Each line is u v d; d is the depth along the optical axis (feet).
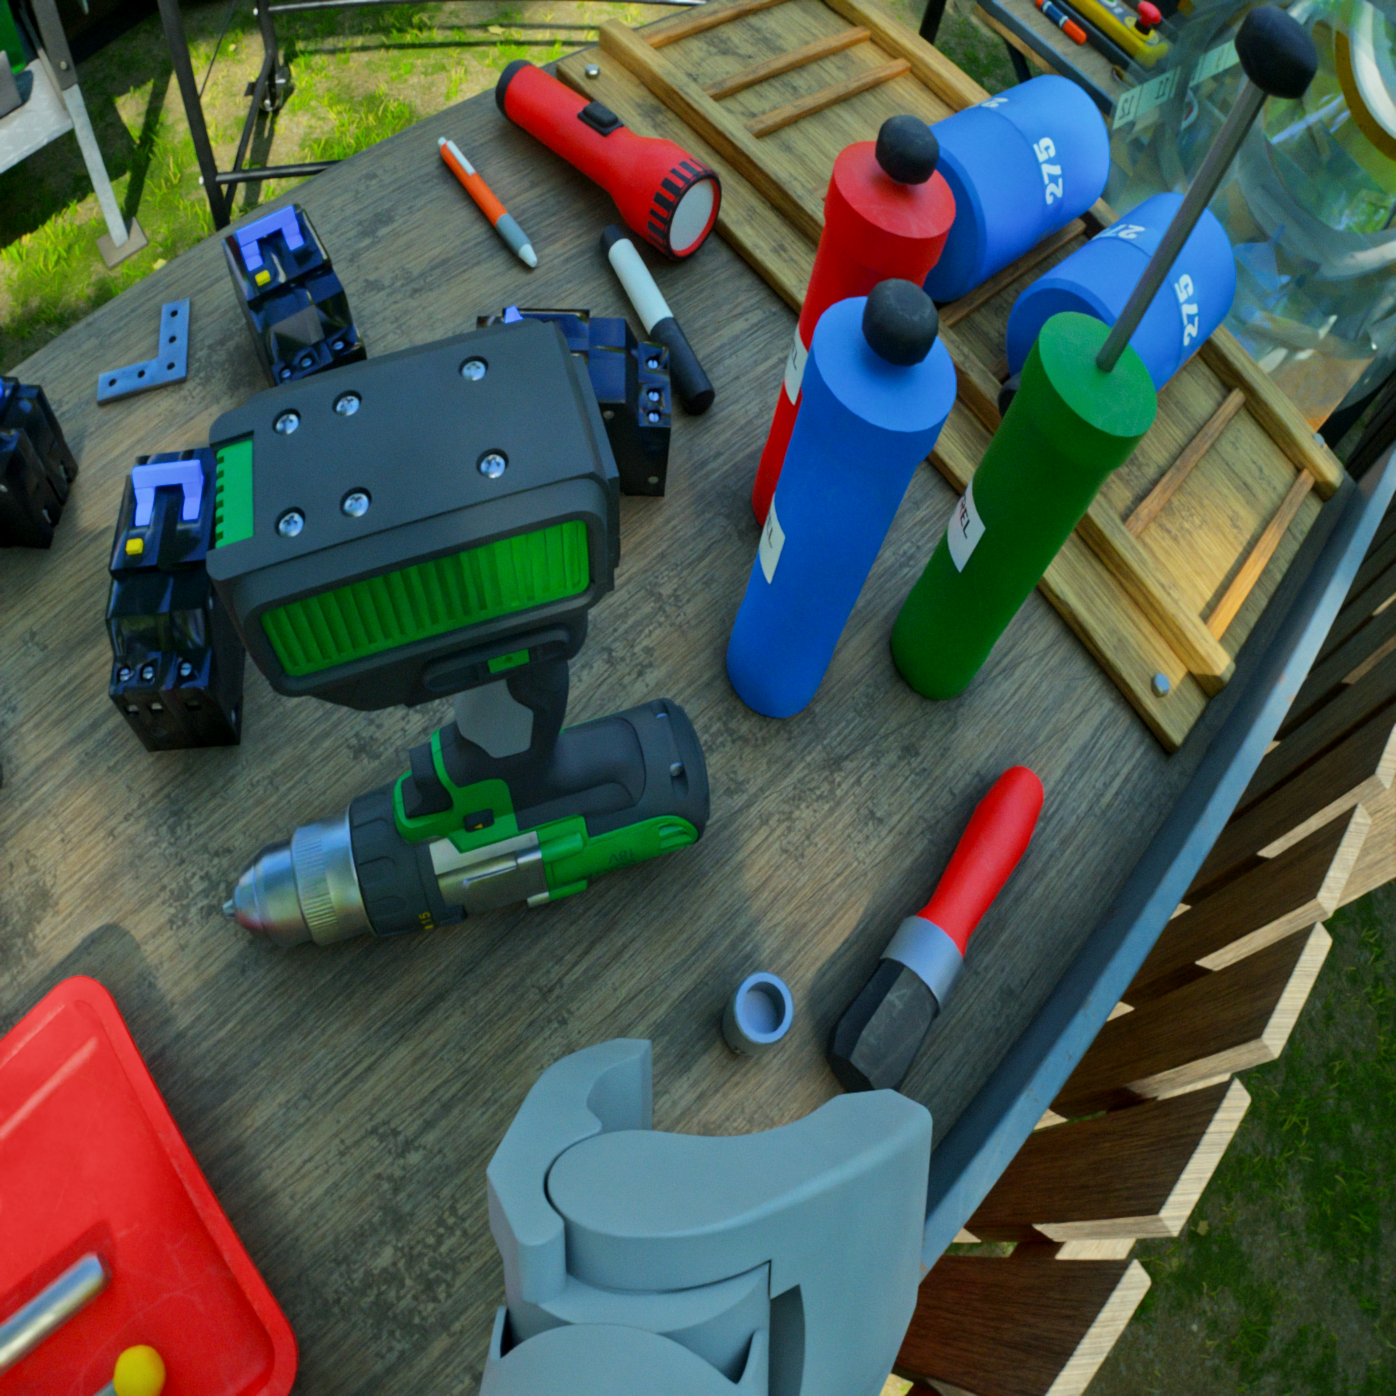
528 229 1.874
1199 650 1.591
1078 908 1.464
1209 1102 1.504
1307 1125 3.795
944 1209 1.070
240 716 1.370
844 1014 1.295
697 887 1.391
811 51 2.199
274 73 5.232
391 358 0.770
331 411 0.731
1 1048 1.045
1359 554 1.635
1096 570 1.691
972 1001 1.381
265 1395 0.955
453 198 1.886
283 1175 1.147
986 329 1.902
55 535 1.452
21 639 1.370
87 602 1.414
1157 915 1.261
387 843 1.161
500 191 1.912
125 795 1.305
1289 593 1.820
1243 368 1.941
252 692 1.402
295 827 1.207
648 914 1.365
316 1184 1.150
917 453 1.000
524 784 1.138
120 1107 1.128
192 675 1.220
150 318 1.662
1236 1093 1.470
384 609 0.724
